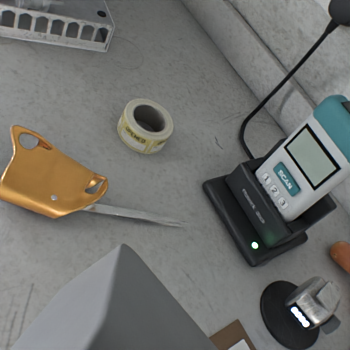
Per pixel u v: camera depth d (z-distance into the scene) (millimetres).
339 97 392
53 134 452
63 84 499
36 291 353
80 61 534
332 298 394
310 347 438
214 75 644
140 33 623
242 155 566
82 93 504
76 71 521
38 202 376
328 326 410
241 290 442
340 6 488
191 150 529
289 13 602
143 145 479
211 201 486
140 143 477
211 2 678
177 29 672
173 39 651
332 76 578
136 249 416
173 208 465
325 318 399
